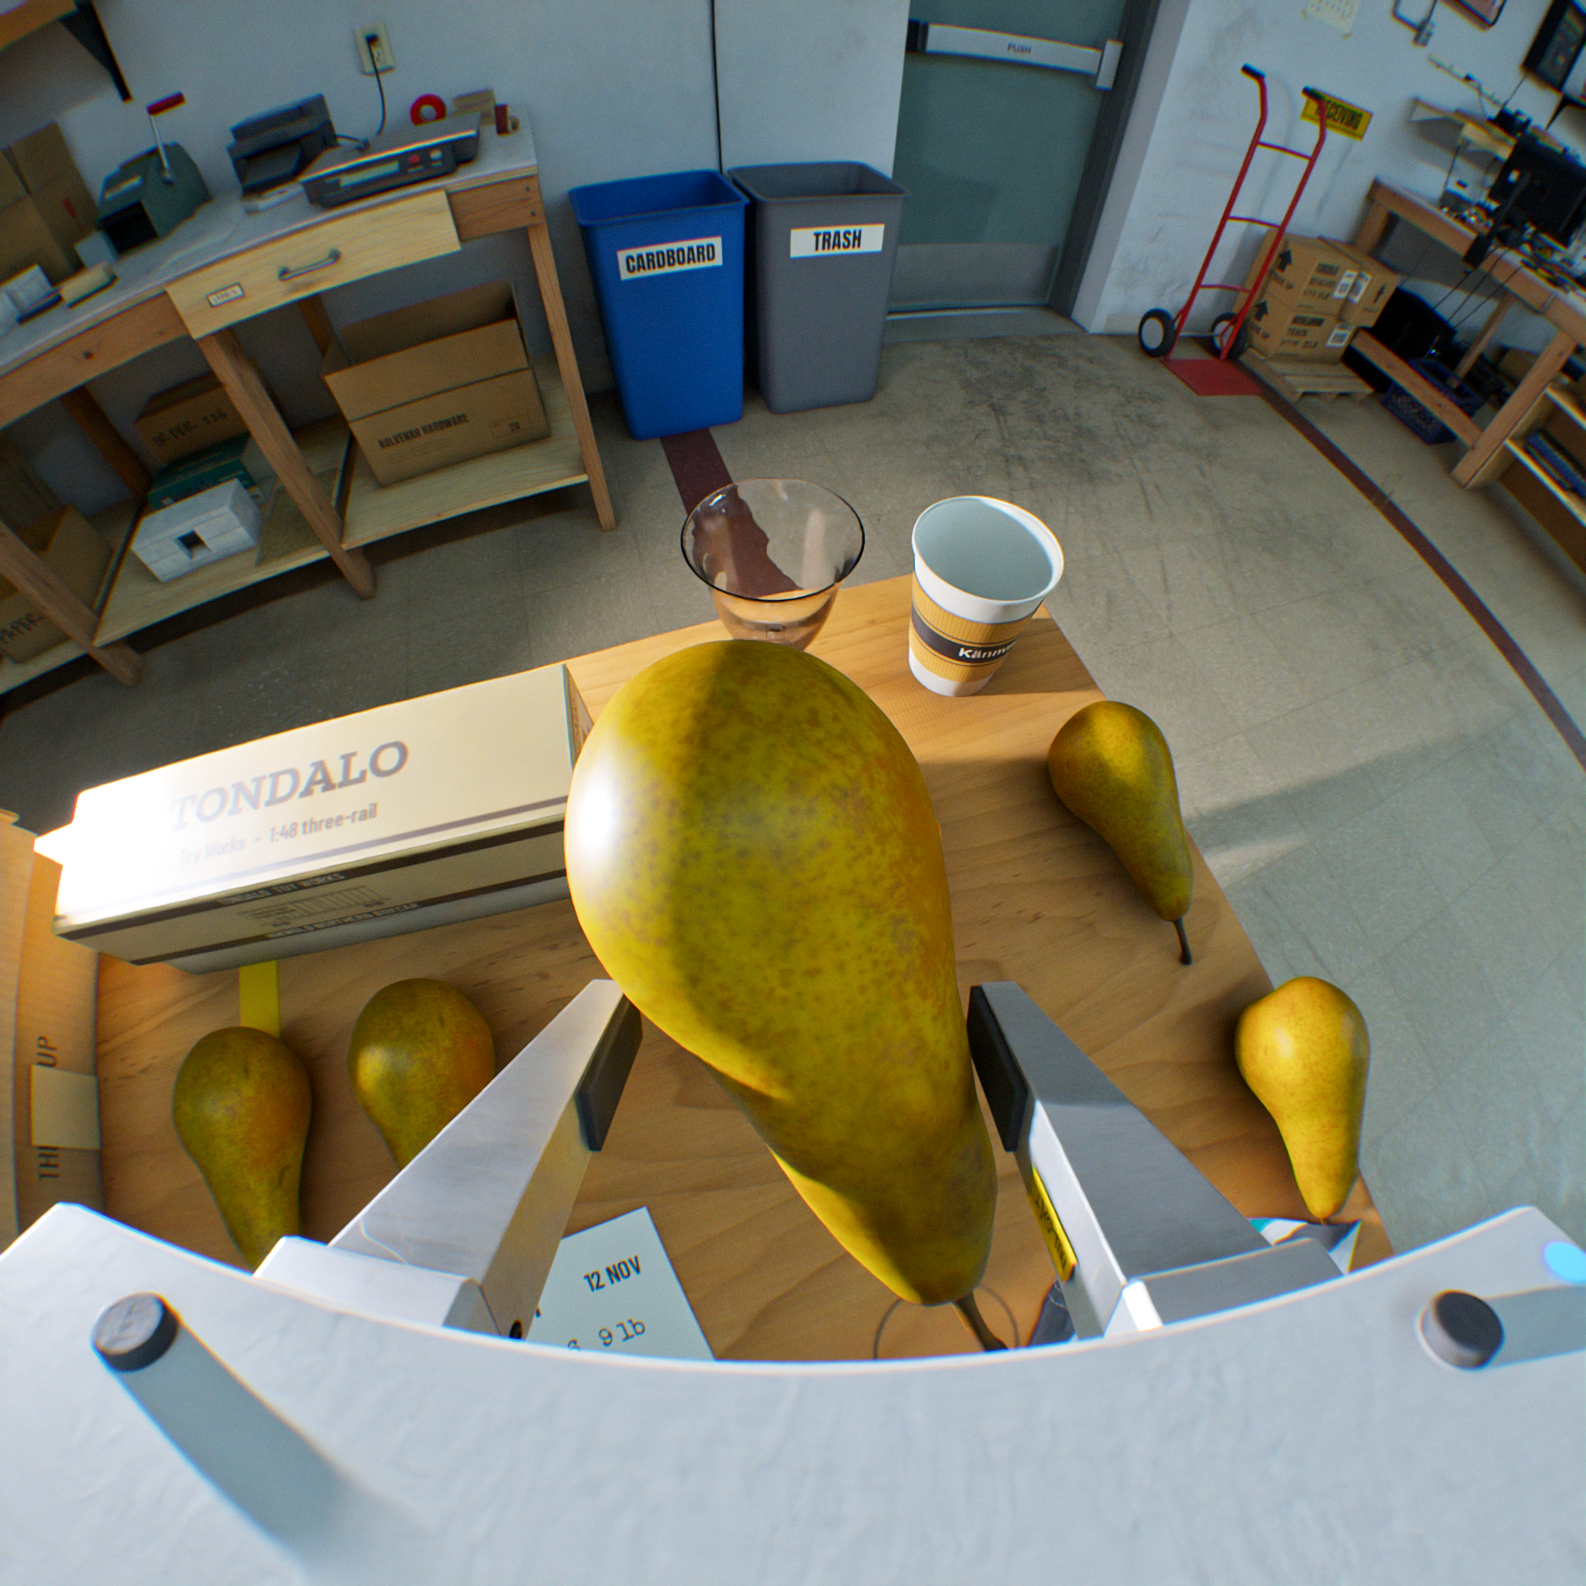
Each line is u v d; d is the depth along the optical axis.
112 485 1.454
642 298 1.463
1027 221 2.129
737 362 1.724
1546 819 1.343
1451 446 2.356
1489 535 2.004
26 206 0.668
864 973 0.095
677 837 0.091
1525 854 1.287
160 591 1.276
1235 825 1.301
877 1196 0.096
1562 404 1.617
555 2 1.013
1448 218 1.706
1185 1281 0.053
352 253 0.829
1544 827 1.330
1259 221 1.825
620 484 1.741
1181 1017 0.345
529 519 1.663
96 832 0.251
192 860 0.250
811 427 1.906
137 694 1.341
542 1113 0.083
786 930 0.091
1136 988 0.354
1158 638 1.550
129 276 0.750
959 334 2.283
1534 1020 1.069
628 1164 0.299
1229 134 1.701
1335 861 1.265
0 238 0.676
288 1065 0.271
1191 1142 0.310
